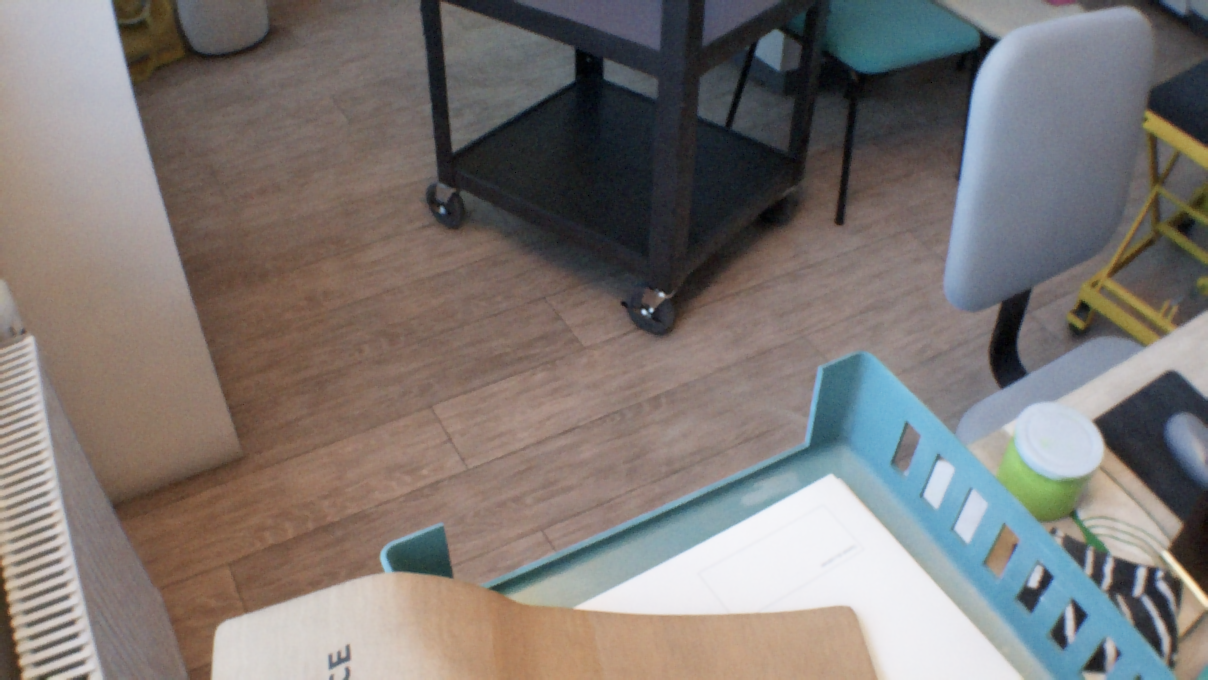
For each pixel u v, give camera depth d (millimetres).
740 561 481
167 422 1872
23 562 953
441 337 2265
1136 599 868
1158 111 1789
